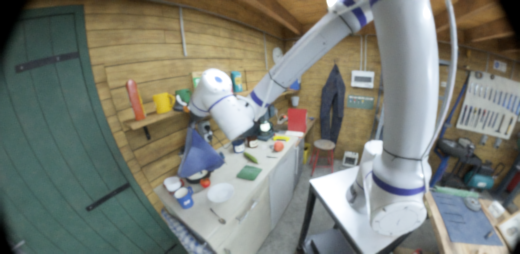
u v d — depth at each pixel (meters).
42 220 0.232
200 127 1.008
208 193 0.726
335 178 0.732
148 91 0.673
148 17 0.566
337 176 0.745
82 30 0.316
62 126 0.347
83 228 0.411
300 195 1.777
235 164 1.009
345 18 0.274
